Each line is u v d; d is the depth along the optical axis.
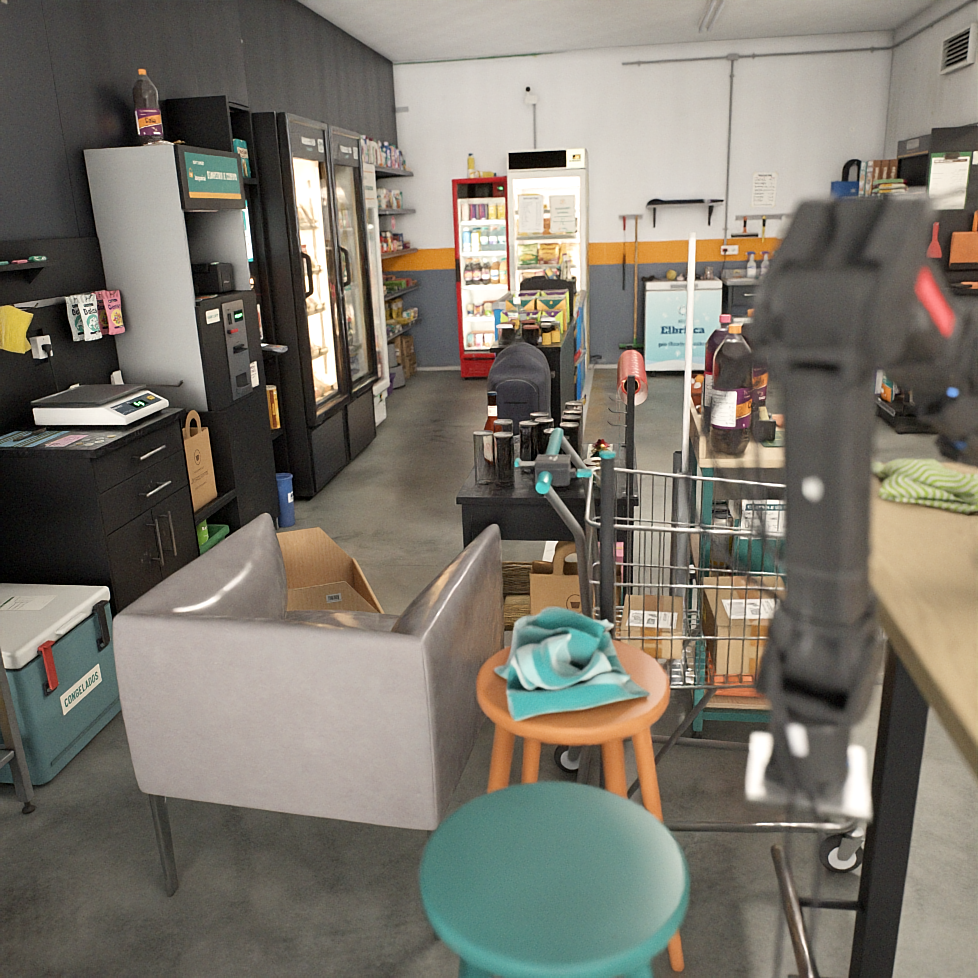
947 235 5.441
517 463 1.860
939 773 2.389
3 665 2.260
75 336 3.331
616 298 8.493
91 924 1.981
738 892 2.003
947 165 5.316
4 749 2.318
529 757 1.693
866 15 6.846
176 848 2.216
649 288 7.877
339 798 1.820
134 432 2.932
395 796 1.784
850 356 0.546
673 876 1.040
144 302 3.602
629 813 1.153
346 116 6.783
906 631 0.946
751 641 1.909
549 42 7.493
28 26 3.126
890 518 1.282
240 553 2.217
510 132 8.177
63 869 2.156
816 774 0.670
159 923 1.978
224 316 3.803
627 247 8.335
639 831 1.119
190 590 1.994
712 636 1.981
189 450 3.474
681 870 1.048
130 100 3.789
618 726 1.353
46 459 2.743
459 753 1.925
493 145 8.233
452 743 1.863
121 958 1.885
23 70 3.104
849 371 0.552
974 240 5.371
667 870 1.050
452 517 4.579
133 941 1.930
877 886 1.558
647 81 7.879
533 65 7.975
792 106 7.770
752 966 1.805
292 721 1.784
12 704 2.295
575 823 1.141
